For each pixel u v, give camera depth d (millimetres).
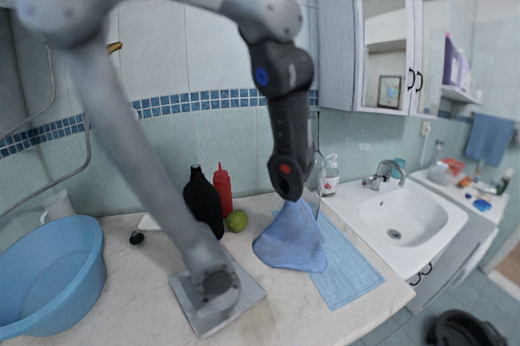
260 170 643
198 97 490
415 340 586
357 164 765
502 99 595
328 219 512
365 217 670
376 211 688
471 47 693
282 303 292
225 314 260
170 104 476
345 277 326
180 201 206
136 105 447
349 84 428
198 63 449
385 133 742
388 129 738
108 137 132
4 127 240
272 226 423
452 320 553
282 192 347
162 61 419
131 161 150
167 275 349
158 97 458
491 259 714
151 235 466
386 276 306
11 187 263
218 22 410
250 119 559
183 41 410
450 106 852
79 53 104
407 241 560
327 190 660
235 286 307
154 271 355
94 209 527
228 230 494
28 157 332
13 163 274
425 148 914
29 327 106
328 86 516
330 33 434
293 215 390
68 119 388
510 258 731
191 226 218
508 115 578
